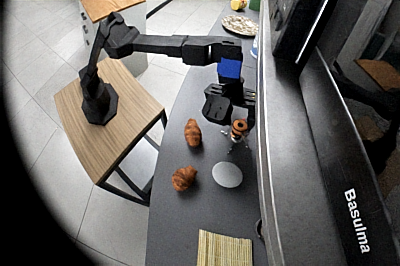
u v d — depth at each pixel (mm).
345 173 86
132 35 254
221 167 323
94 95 248
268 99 179
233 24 1023
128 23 950
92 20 525
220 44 306
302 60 231
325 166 107
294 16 200
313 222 75
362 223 50
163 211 148
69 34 721
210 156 355
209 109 270
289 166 119
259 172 125
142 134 366
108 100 319
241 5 1231
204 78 585
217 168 315
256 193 313
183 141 350
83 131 160
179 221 149
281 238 58
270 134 142
